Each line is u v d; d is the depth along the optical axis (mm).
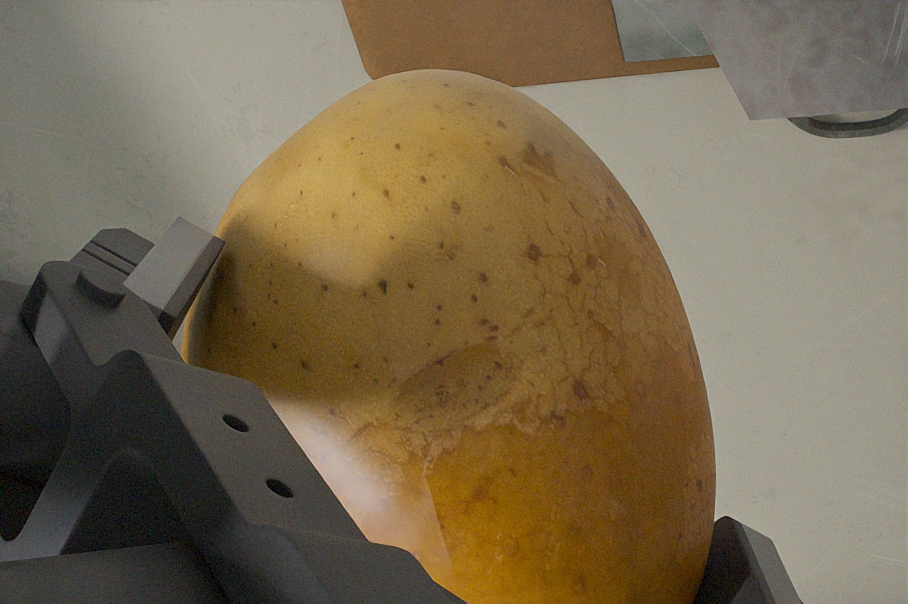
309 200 176
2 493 139
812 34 304
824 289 374
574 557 166
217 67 369
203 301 189
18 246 429
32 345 137
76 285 141
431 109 178
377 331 170
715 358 398
